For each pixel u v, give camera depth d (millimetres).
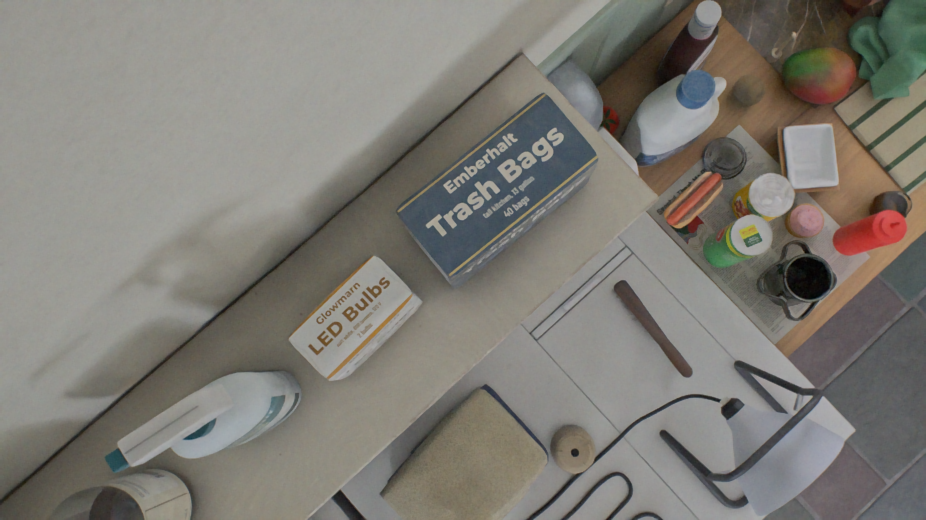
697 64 1472
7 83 401
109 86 461
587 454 1408
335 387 949
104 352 794
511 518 1467
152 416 945
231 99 571
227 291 919
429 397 948
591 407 1490
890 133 1567
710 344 1505
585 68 1372
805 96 1530
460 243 839
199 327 954
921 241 2461
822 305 1534
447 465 1320
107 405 942
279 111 641
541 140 852
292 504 933
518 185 846
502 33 896
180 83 510
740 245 1367
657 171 1563
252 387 784
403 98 827
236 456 940
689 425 1487
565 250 969
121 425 943
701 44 1420
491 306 961
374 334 839
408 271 965
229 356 953
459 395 1492
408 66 766
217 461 939
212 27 487
